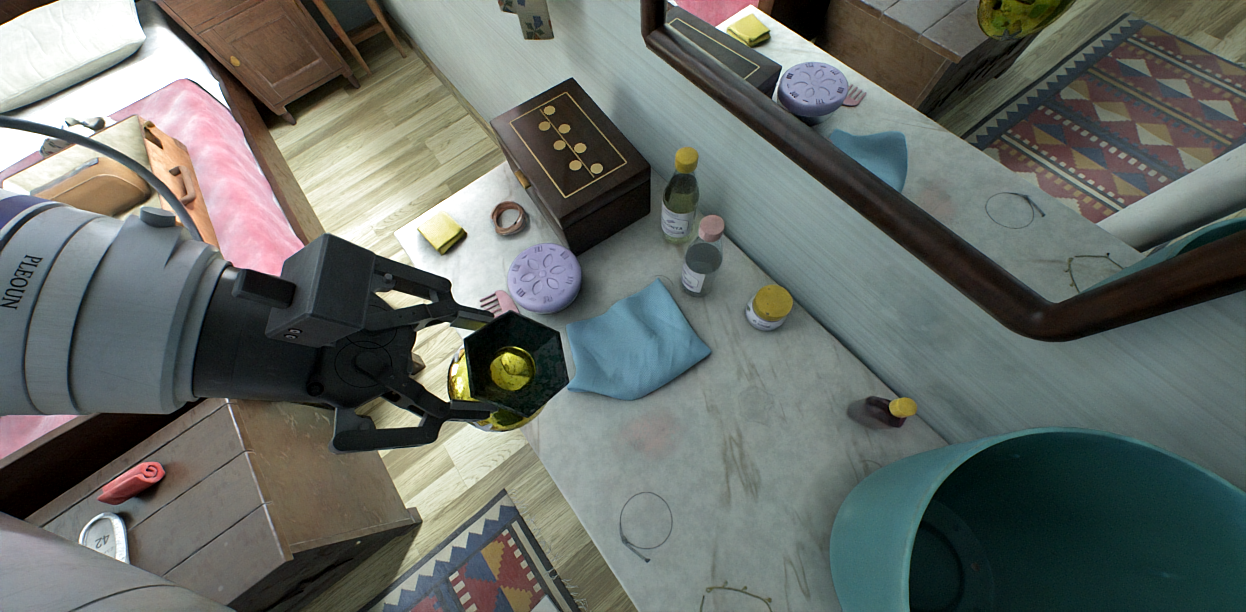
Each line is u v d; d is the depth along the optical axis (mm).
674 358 564
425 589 1184
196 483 834
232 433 865
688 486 526
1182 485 297
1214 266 217
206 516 807
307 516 888
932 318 432
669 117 603
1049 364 358
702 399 564
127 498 807
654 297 611
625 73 627
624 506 524
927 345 462
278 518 813
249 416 930
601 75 692
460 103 1894
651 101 616
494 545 1209
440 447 1334
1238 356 254
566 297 566
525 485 1268
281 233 1149
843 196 388
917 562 462
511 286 578
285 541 793
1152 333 283
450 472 1303
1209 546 304
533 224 696
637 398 568
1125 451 303
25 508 876
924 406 533
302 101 2011
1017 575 440
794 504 508
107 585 122
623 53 599
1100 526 369
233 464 840
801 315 595
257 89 1757
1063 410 374
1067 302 295
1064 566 405
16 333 142
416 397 253
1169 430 312
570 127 614
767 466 526
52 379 152
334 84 2035
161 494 831
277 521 806
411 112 1913
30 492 855
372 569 1221
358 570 1224
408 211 1701
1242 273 208
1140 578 351
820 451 527
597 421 567
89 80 1403
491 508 1247
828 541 490
